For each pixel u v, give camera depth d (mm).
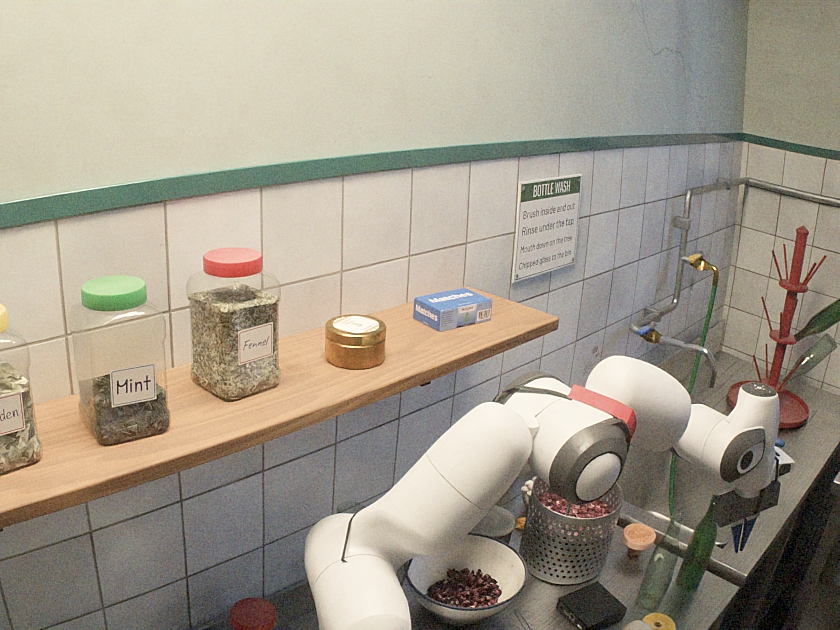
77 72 878
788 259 2085
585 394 890
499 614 1318
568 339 1668
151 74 934
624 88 1577
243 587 1275
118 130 931
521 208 1417
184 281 1040
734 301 2311
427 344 1126
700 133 1889
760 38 1992
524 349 1563
